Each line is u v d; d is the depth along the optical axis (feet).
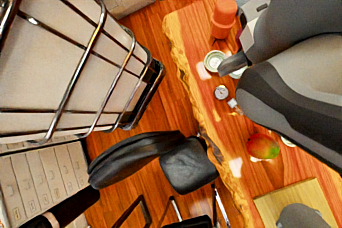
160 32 4.035
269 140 1.053
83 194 4.027
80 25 1.479
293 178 1.251
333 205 1.200
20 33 1.115
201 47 1.361
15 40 1.111
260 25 0.488
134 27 4.165
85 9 1.447
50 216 3.087
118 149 1.031
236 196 1.373
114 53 2.093
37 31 1.201
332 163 0.234
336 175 1.192
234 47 1.311
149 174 4.178
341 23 0.282
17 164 2.727
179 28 1.392
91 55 1.782
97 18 1.609
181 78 1.488
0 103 1.233
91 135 4.482
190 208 3.998
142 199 4.113
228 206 3.824
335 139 0.193
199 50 1.364
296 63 0.315
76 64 1.672
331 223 1.169
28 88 1.365
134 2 3.672
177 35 1.396
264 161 1.289
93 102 2.246
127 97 3.043
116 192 4.378
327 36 0.316
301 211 1.120
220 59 1.305
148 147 1.026
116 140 4.334
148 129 4.151
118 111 3.020
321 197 1.179
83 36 1.568
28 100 1.419
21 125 1.480
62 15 1.295
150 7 4.071
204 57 1.358
